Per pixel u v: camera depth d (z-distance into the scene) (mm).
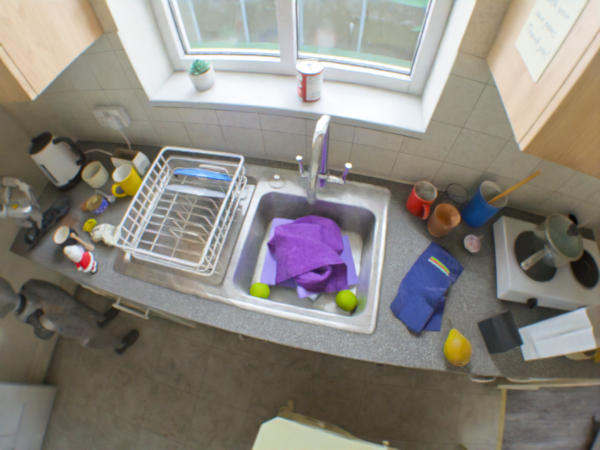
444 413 1366
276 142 928
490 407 1360
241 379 1471
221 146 998
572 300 684
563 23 255
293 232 916
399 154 855
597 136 299
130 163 925
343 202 921
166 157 1022
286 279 869
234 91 834
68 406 1317
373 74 804
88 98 851
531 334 655
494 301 767
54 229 878
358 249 1022
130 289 783
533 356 645
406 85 809
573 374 644
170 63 878
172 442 1287
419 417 1364
